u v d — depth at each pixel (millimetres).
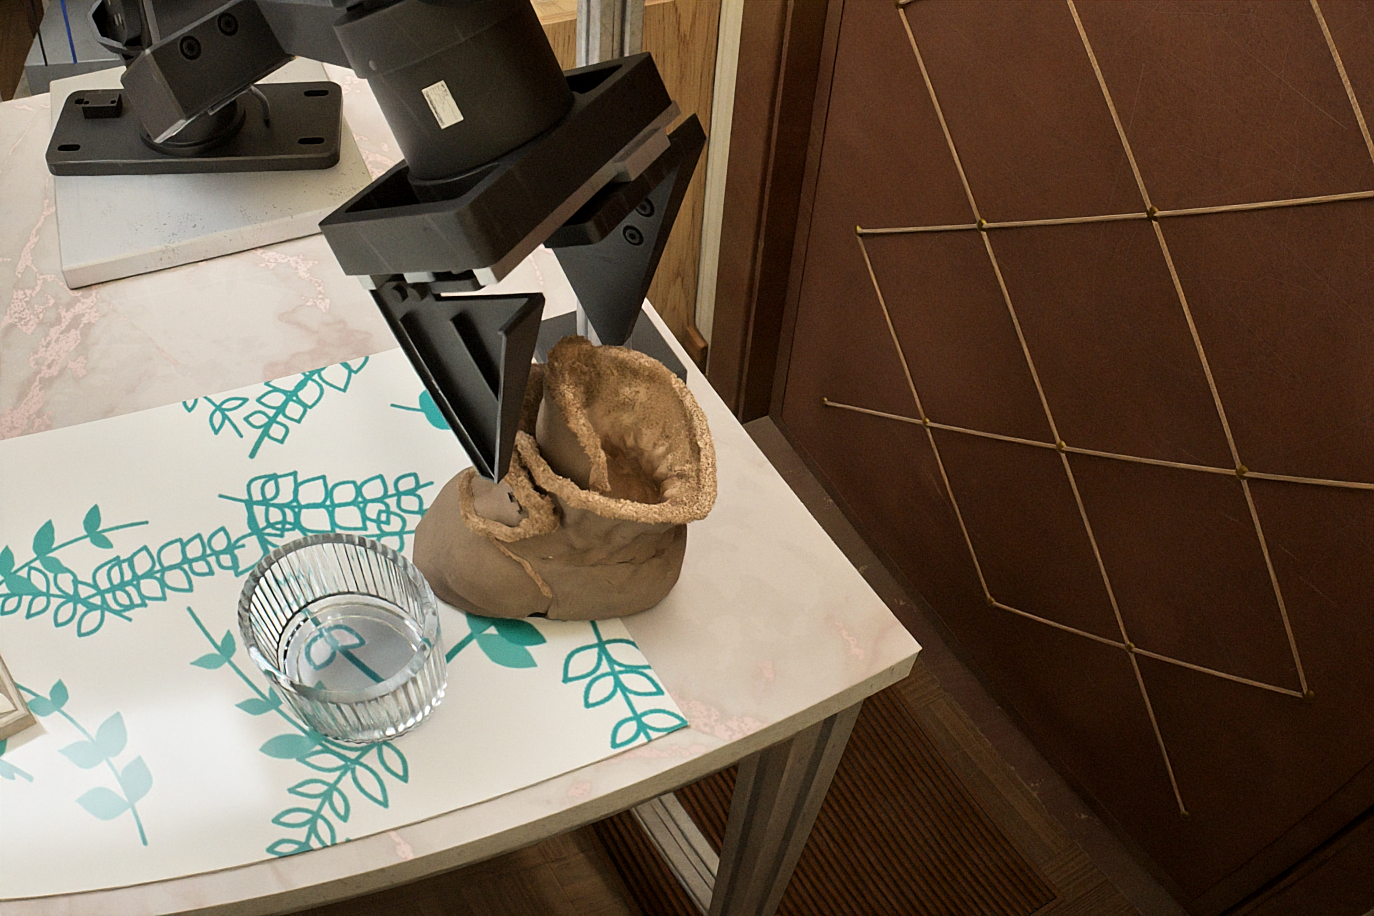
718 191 1356
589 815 343
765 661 401
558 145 326
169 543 389
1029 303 932
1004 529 1010
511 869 837
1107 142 825
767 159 1220
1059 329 902
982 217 970
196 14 536
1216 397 755
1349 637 657
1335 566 669
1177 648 816
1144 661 853
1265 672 730
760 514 468
